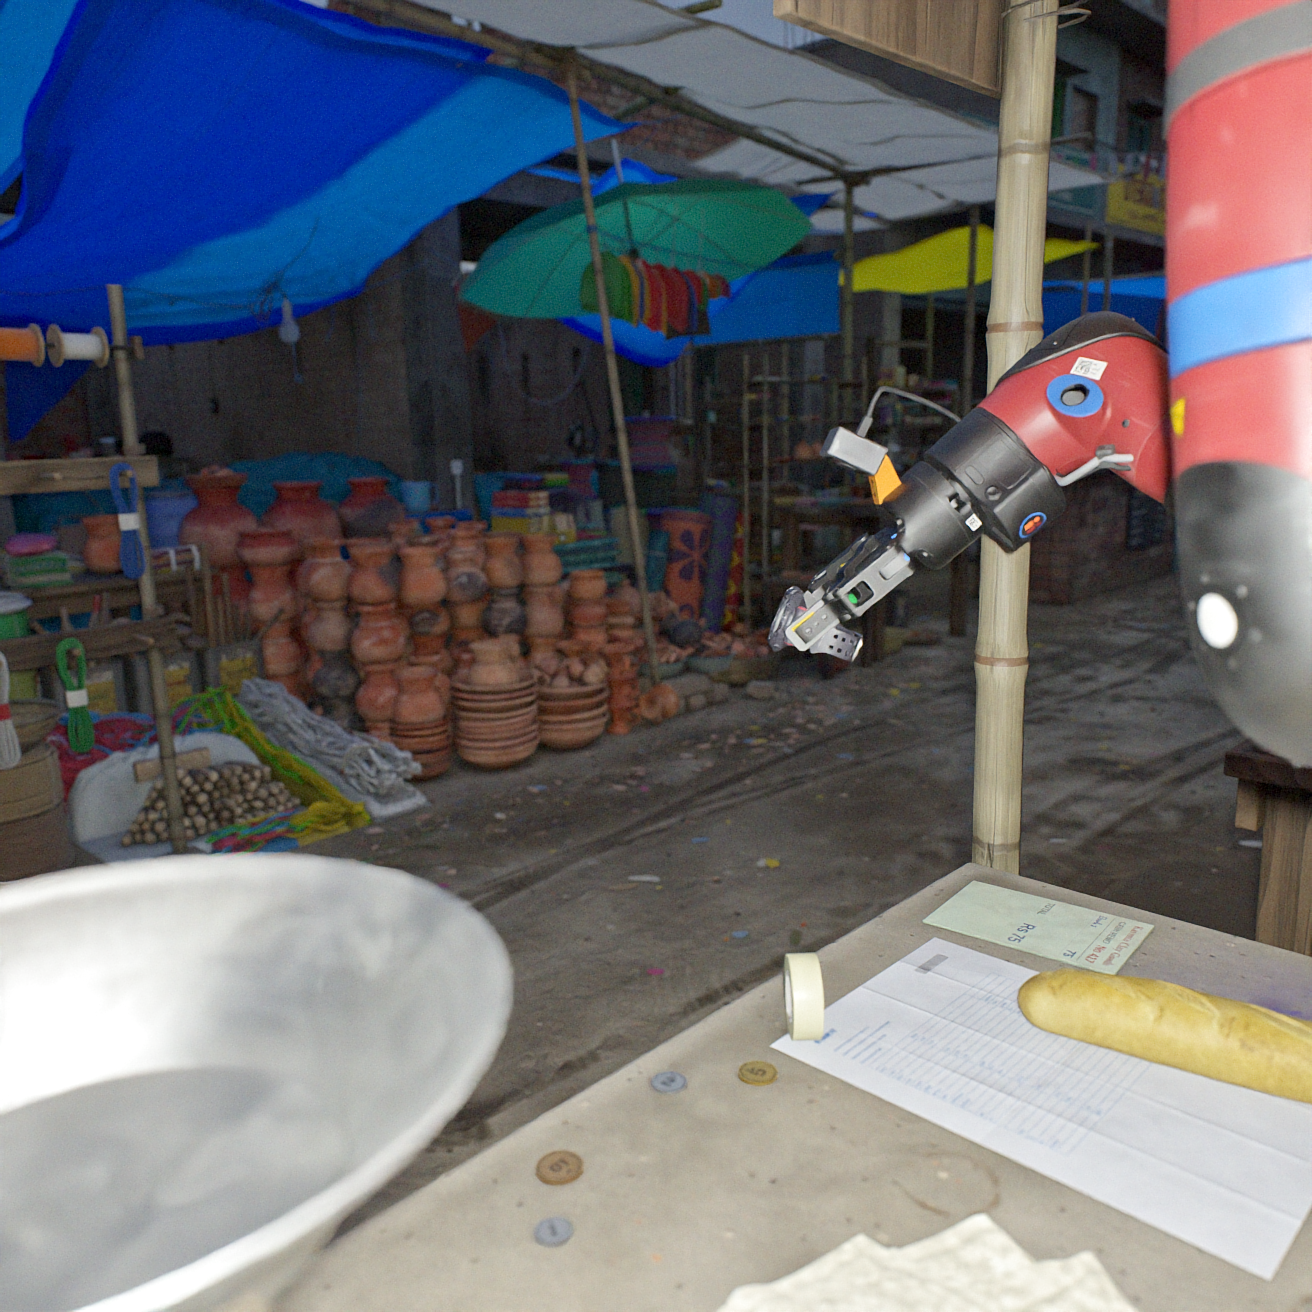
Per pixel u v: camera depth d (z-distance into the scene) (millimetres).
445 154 4655
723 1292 542
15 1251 297
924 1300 496
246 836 3315
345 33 3587
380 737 4206
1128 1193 603
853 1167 628
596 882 3110
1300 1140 644
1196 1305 531
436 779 4032
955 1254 550
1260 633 469
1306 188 447
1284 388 454
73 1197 316
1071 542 7215
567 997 2496
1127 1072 710
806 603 930
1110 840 3329
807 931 2784
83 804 3529
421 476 7892
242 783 3640
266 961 388
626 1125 670
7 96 3595
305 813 3458
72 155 3864
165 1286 283
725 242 5688
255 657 4394
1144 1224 582
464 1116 2081
